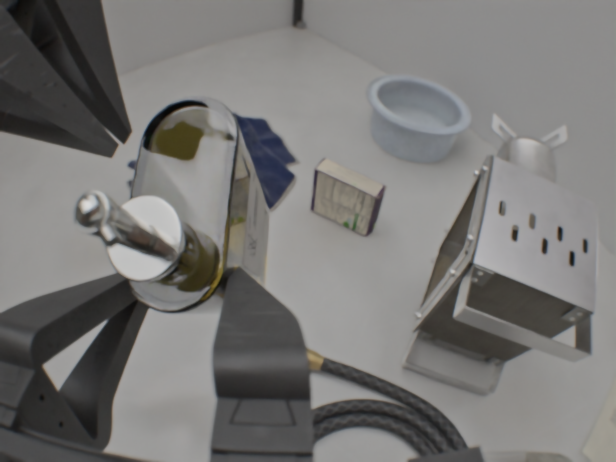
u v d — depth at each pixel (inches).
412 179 22.13
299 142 23.68
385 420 12.83
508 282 9.19
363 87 28.85
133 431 12.23
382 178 21.99
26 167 21.45
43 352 2.85
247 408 2.67
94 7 4.16
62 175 20.99
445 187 21.91
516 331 8.19
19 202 19.33
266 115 25.46
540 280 8.95
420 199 21.10
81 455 2.10
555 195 10.38
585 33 15.01
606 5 12.81
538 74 19.31
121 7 25.06
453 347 14.56
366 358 15.06
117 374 4.30
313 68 30.49
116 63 28.55
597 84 15.99
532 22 17.70
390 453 12.47
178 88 27.72
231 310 3.69
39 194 19.85
